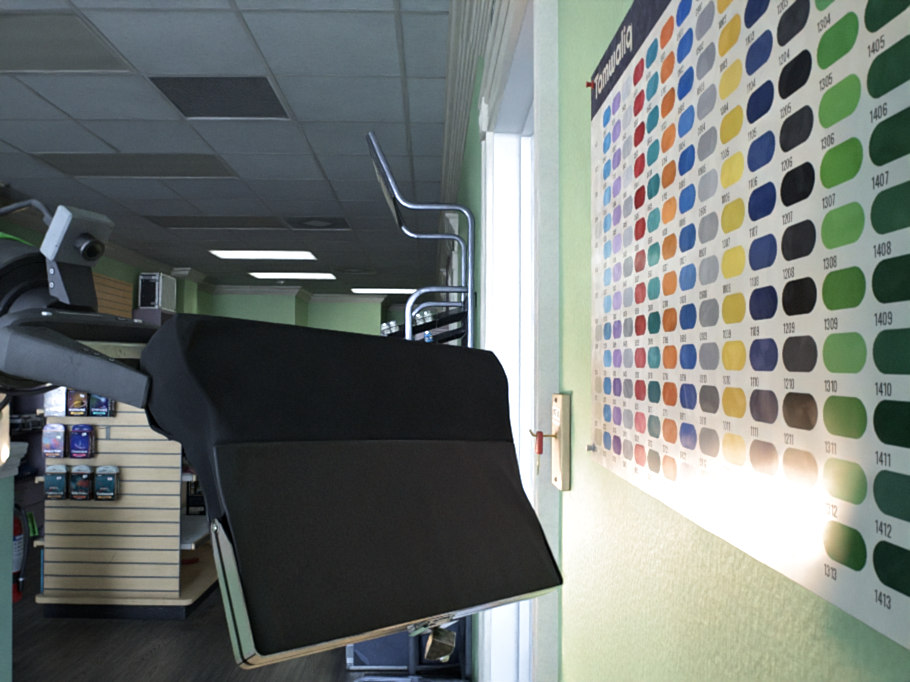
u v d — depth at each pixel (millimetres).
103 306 7653
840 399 301
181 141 4244
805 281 331
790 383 344
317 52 3045
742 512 396
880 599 270
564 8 960
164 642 3608
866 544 281
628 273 635
